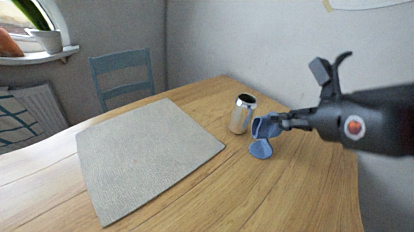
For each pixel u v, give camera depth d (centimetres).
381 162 37.1
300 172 35.8
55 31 52.2
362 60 32.9
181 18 91.9
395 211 39.3
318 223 24.0
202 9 76.1
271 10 50.4
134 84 82.3
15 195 21.1
